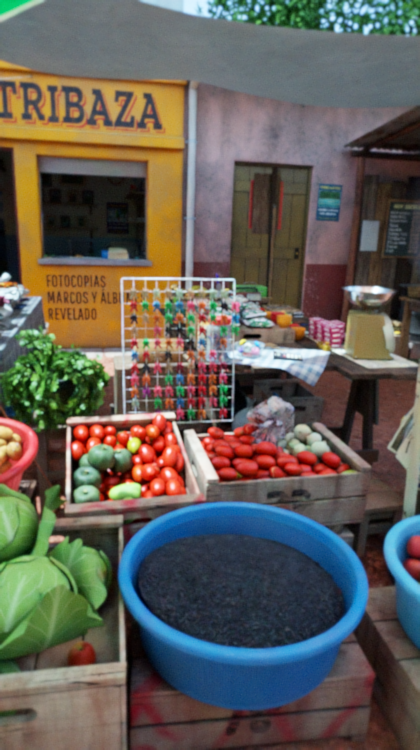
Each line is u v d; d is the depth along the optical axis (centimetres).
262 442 197.2
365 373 234.9
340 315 625.2
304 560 154.2
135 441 209.7
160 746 131.6
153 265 562.0
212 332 237.1
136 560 147.3
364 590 132.0
